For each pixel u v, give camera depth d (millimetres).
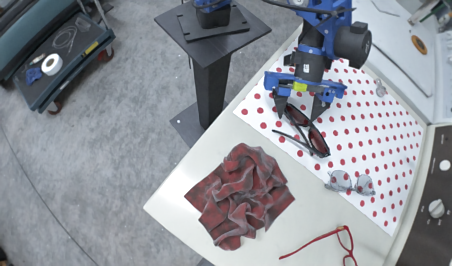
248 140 410
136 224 1152
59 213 1105
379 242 364
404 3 989
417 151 441
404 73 526
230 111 426
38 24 1070
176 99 1416
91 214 1135
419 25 624
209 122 1122
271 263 343
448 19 746
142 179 1238
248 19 516
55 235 1054
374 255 354
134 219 1160
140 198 1202
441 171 354
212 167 389
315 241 328
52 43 1157
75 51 1143
